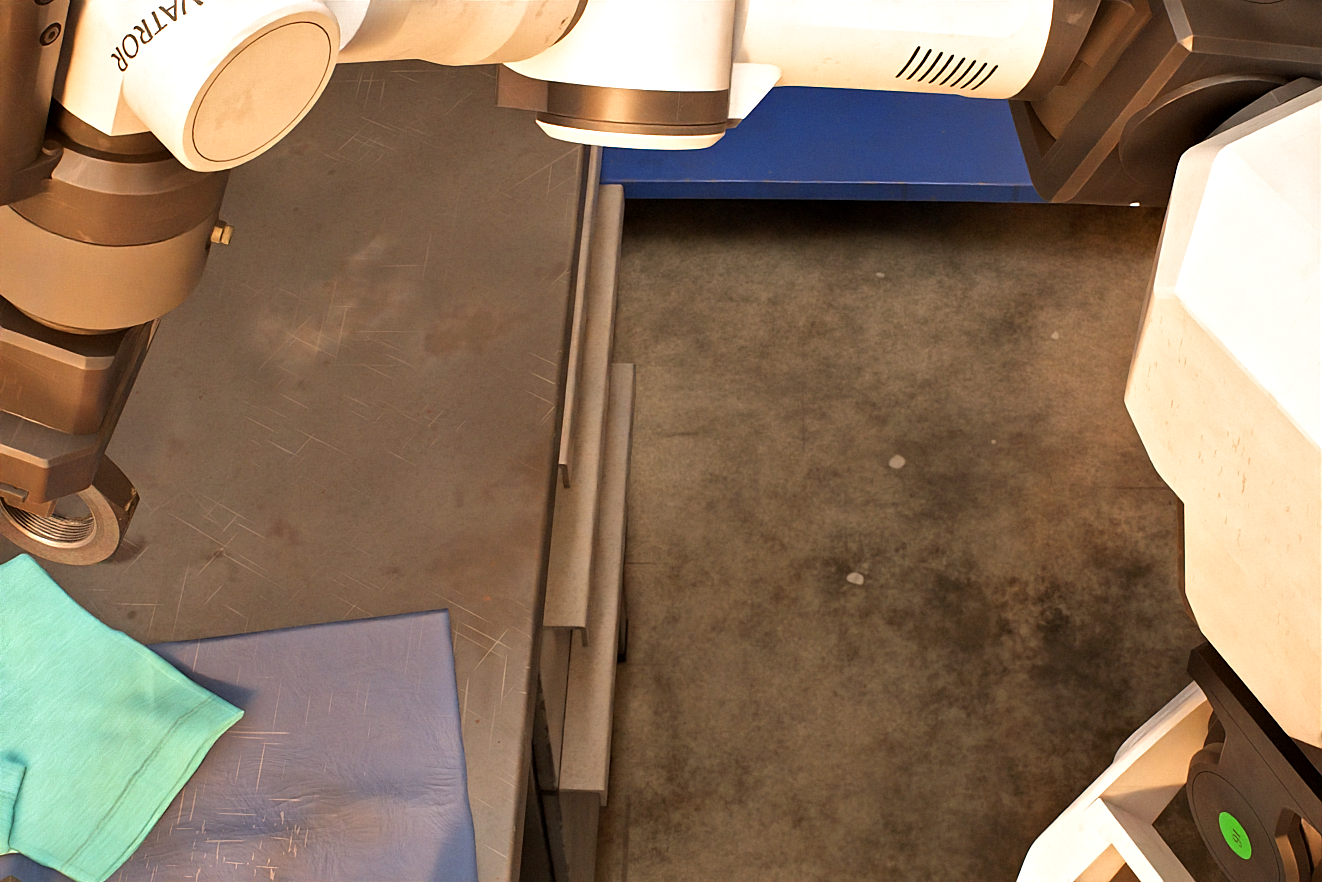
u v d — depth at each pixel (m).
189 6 0.603
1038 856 1.184
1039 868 1.182
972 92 0.926
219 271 1.330
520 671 1.127
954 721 2.129
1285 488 0.845
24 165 0.641
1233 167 0.850
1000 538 2.277
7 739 1.098
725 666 2.183
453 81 1.441
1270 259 0.832
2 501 0.836
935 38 0.887
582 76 0.825
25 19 0.591
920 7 0.880
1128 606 2.212
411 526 1.192
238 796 1.080
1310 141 0.855
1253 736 1.058
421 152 1.395
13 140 0.628
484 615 1.151
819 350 2.462
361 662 1.132
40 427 0.740
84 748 1.094
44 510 0.814
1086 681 2.154
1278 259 0.829
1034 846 1.187
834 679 2.168
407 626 1.147
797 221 2.601
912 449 2.361
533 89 0.843
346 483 1.214
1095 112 0.949
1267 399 0.828
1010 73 0.913
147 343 0.797
